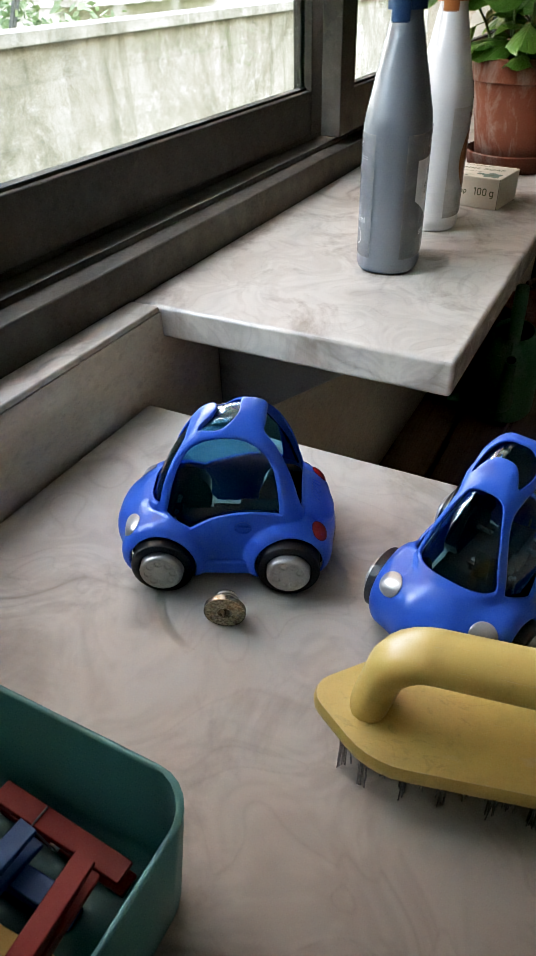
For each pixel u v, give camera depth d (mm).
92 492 511
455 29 647
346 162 952
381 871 293
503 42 856
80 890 270
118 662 385
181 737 346
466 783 288
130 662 385
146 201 678
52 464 528
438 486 507
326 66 897
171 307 596
